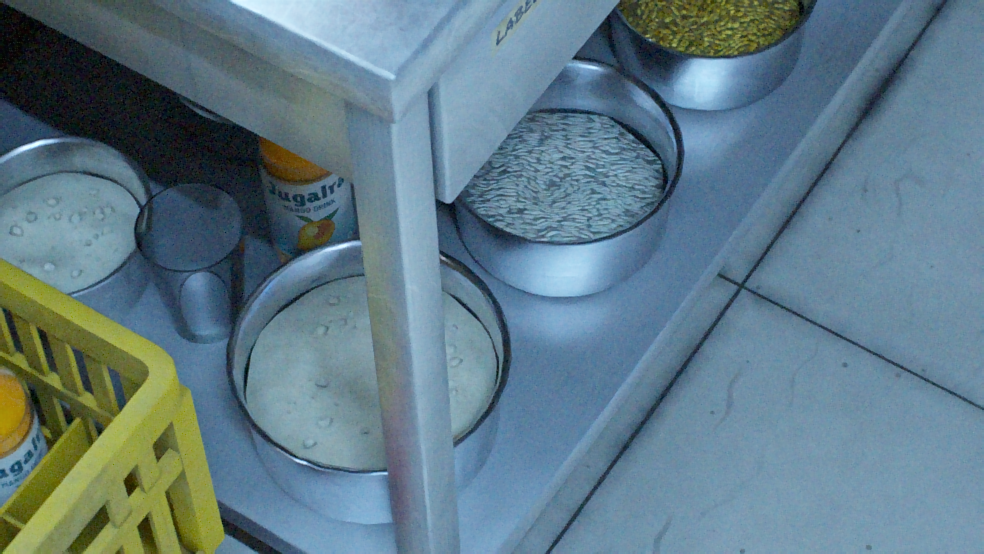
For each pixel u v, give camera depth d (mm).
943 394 2141
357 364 1876
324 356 1877
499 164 2019
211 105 1475
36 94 2135
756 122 2090
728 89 2066
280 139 1455
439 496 1659
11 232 1986
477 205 1997
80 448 1699
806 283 2220
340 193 1922
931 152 2308
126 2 1446
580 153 2023
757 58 2041
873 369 2160
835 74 2121
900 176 2292
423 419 1565
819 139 2321
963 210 2265
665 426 2131
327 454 1820
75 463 1702
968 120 2331
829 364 2165
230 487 1884
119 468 1519
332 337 1883
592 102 2050
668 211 1985
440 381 1561
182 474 1623
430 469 1619
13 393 1634
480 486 1878
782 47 2052
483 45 1362
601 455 2115
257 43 1313
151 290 2001
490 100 1406
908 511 2070
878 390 2146
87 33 1503
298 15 1288
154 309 1989
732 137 2081
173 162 2083
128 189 2015
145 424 1525
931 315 2194
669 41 2094
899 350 2172
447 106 1356
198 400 1934
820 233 2254
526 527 1875
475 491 1876
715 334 2189
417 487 1637
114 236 1977
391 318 1484
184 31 1430
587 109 2058
